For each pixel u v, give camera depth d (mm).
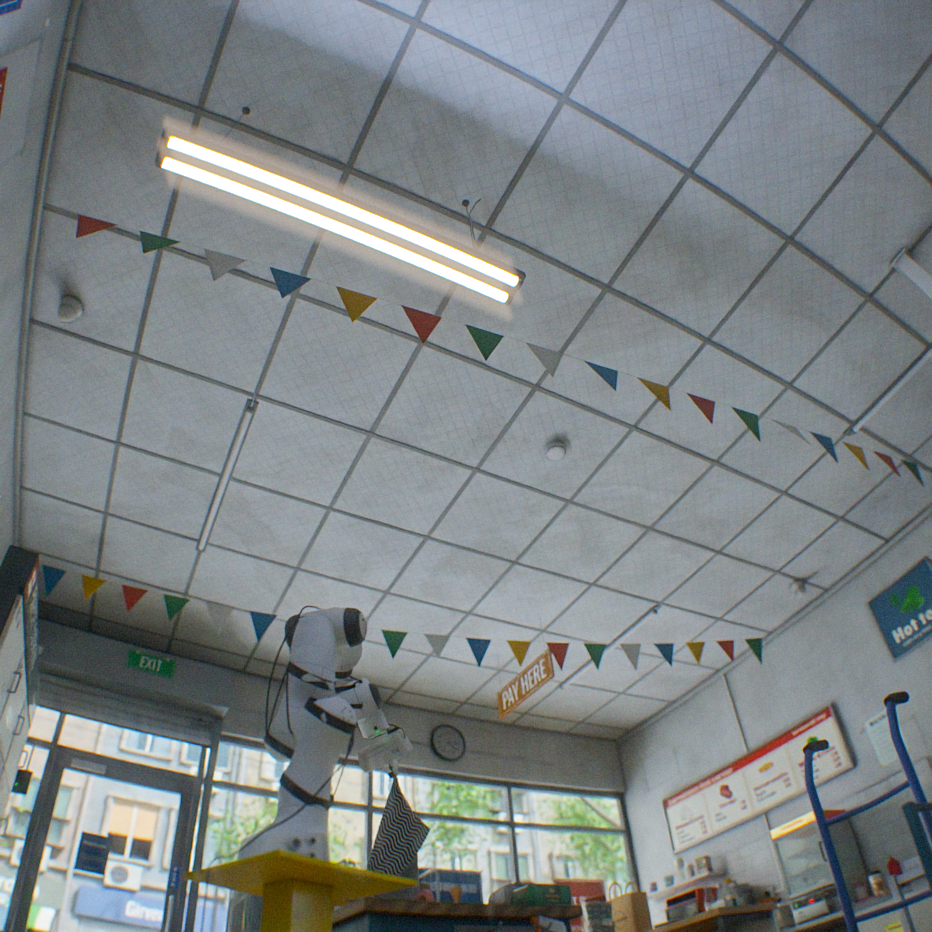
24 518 3774
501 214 2627
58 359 3000
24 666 2566
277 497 3717
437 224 2650
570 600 4522
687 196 2575
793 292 2892
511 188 2547
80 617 4525
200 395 3201
